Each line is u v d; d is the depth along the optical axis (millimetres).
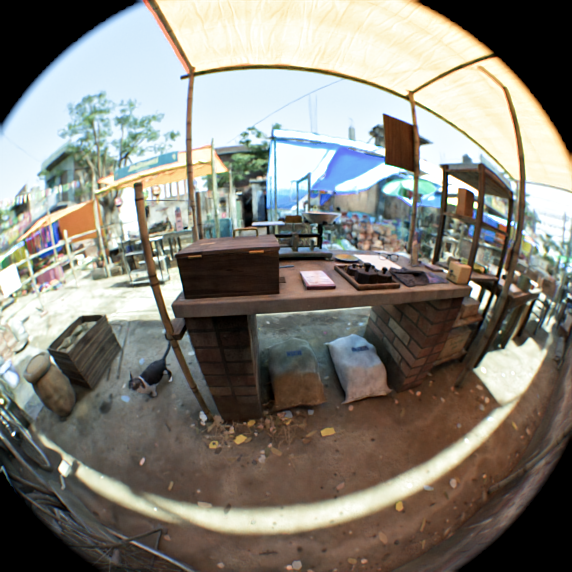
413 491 475
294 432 937
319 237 1043
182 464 706
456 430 693
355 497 547
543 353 738
